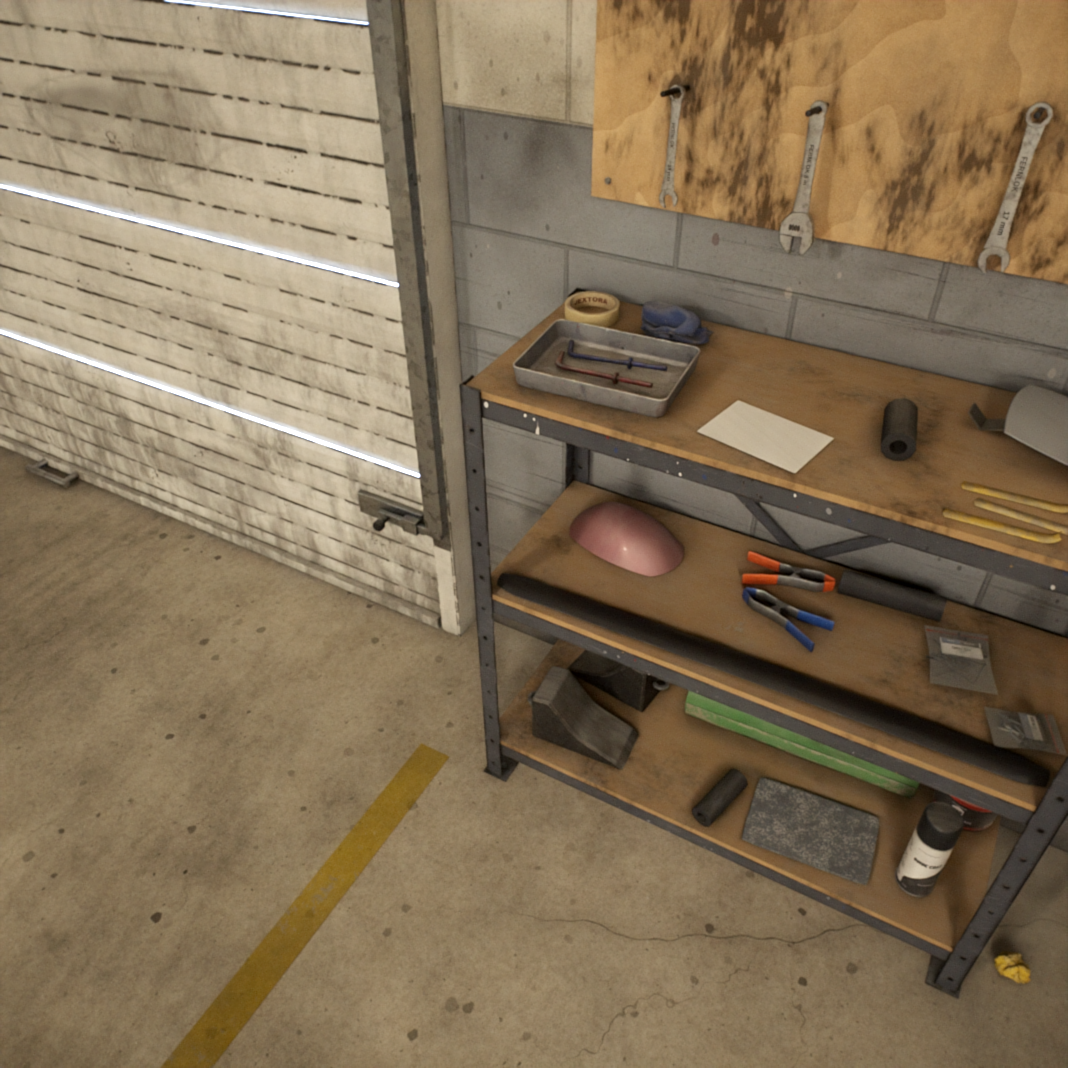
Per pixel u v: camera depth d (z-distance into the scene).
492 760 1.924
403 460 2.021
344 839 1.834
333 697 2.119
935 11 1.111
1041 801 1.254
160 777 1.953
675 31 1.272
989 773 1.313
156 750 2.007
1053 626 1.533
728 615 1.564
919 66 1.152
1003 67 1.109
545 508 1.980
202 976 1.627
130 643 2.257
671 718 1.912
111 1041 1.544
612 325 1.505
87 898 1.743
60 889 1.757
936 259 1.272
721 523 1.762
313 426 2.112
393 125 1.484
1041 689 1.432
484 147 1.555
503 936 1.678
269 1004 1.589
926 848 1.521
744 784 1.750
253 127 1.706
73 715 2.085
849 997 1.589
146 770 1.967
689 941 1.668
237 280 1.965
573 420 1.290
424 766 1.967
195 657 2.219
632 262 1.539
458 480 2.003
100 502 2.700
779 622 1.539
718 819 1.726
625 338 1.416
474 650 2.229
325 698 2.117
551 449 1.873
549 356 1.420
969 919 1.572
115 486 2.698
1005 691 1.430
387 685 2.145
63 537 2.577
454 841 1.829
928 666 1.471
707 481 1.234
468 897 1.737
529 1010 1.577
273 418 2.170
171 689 2.142
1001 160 1.166
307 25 1.528
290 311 1.929
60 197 2.118
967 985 1.603
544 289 1.658
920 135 1.195
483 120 1.527
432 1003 1.588
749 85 1.264
